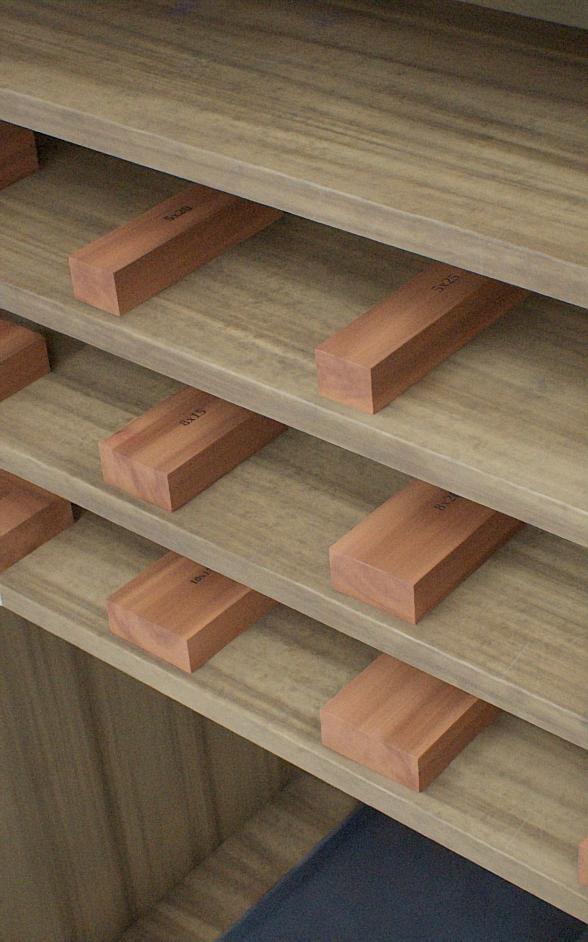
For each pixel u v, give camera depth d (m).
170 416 0.666
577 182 0.499
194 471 0.647
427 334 0.559
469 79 0.560
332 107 0.551
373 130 0.536
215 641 0.694
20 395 0.717
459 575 0.598
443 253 0.491
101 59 0.596
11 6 0.641
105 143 0.562
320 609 0.606
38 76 0.588
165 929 1.058
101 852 1.018
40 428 0.697
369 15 0.608
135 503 0.652
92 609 0.725
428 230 0.490
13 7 0.640
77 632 0.720
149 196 0.681
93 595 0.733
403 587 0.580
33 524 0.754
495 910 1.048
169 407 0.671
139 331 0.601
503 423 0.541
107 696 0.976
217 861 1.098
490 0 0.605
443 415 0.547
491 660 0.569
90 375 0.725
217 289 0.620
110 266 0.604
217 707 0.678
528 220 0.483
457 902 1.055
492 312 0.585
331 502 0.643
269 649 0.697
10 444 0.689
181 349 0.590
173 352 0.591
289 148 0.530
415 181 0.507
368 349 0.549
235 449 0.662
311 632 0.704
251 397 0.575
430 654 0.578
